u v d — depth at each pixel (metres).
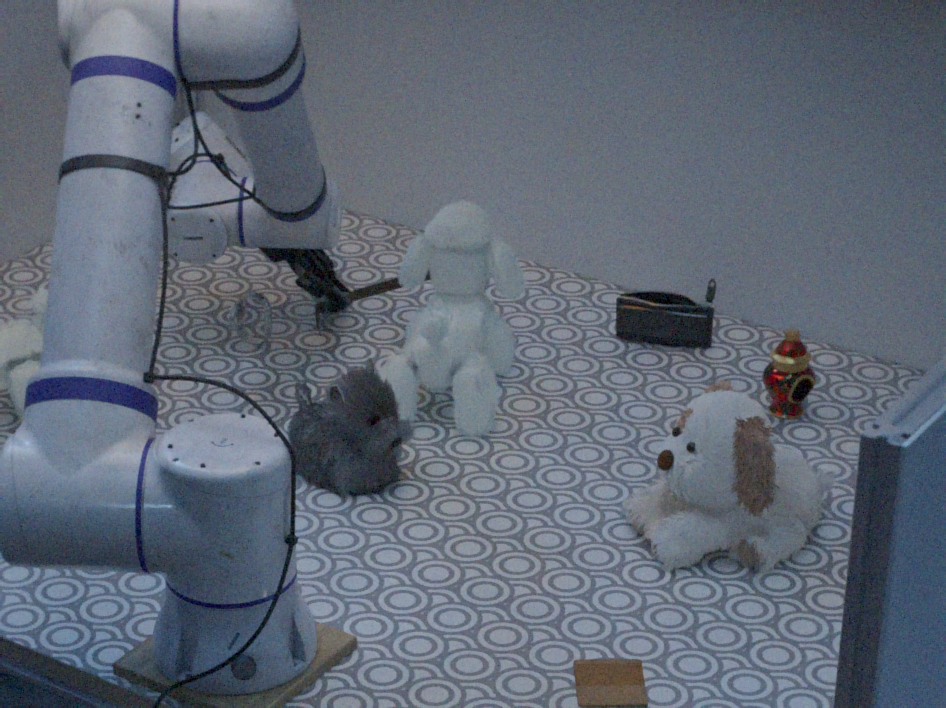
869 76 3.449
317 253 3.730
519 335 3.713
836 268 3.625
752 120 3.590
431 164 3.963
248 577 2.814
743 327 3.741
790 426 3.474
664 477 3.137
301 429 3.313
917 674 2.368
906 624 2.291
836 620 3.048
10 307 3.789
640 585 3.115
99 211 2.869
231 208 3.493
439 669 2.952
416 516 3.257
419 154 3.968
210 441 2.800
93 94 2.906
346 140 4.040
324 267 3.743
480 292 3.530
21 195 3.909
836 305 3.655
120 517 2.780
